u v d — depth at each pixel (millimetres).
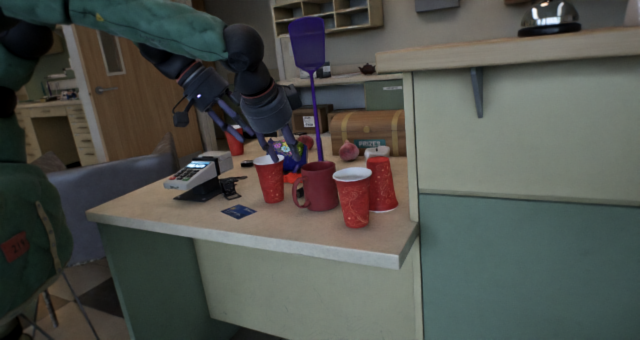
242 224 869
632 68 564
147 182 1787
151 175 1789
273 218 883
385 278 1082
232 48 581
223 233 846
